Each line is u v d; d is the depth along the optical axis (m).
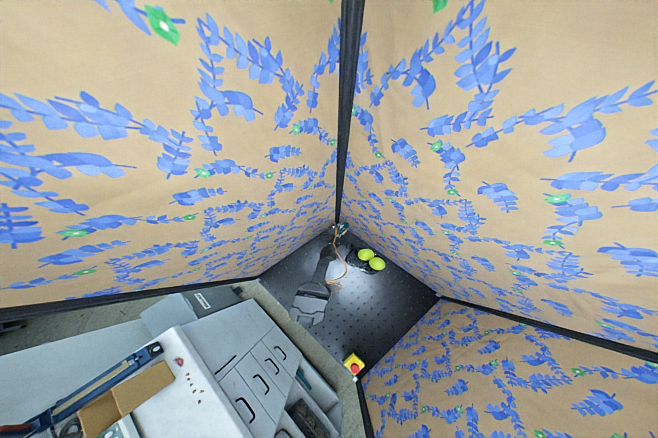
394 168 0.300
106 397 0.543
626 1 0.088
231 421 0.585
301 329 1.444
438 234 0.379
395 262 0.820
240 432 0.574
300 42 0.159
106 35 0.098
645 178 0.130
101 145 0.134
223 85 0.150
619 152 0.128
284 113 0.208
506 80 0.136
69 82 0.103
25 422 0.520
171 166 0.178
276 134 0.226
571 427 0.253
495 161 0.187
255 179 0.271
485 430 0.309
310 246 0.887
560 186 0.168
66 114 0.112
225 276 0.554
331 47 0.179
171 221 0.236
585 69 0.110
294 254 0.881
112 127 0.129
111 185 0.159
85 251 0.196
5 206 0.129
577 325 0.320
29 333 1.481
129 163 0.154
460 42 0.135
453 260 0.430
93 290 0.252
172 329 0.713
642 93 0.105
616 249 0.180
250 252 0.516
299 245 0.847
